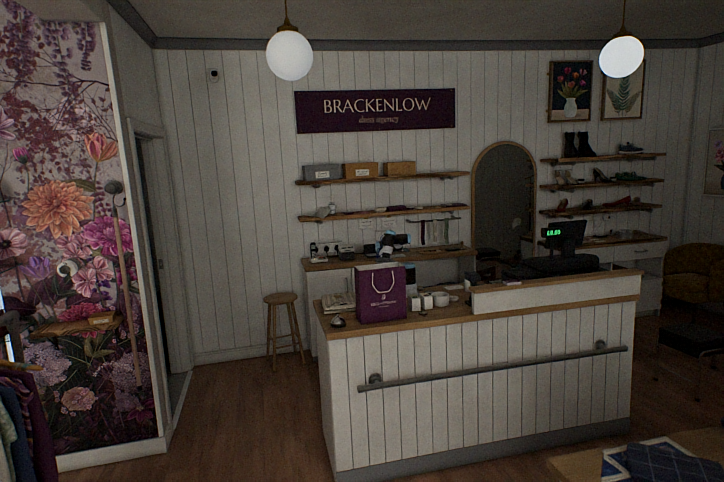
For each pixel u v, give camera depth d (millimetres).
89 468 2914
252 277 4267
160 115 3853
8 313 2064
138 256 2790
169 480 2760
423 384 2612
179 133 3926
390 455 2640
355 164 4092
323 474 2736
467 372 2555
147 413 2964
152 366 2917
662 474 1462
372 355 2511
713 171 4839
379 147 4332
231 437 3144
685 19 4026
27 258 2665
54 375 2802
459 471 2709
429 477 2670
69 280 2732
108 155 2668
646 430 3026
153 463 2923
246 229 4182
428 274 4647
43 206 2639
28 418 1851
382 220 4454
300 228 4291
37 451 1926
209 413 3455
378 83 4231
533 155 4703
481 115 4507
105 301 2795
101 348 2835
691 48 4902
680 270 5056
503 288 2586
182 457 2964
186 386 3880
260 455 2939
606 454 1608
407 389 2594
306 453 2934
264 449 2997
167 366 4286
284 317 4399
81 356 2818
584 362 2837
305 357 4323
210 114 3957
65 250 2701
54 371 2798
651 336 4454
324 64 4097
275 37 2422
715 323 4706
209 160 4014
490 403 2734
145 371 2917
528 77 4550
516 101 4564
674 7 3637
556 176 4763
